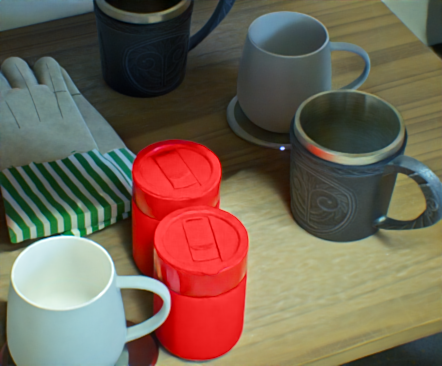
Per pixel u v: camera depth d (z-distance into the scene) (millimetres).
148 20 1164
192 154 1007
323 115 1083
